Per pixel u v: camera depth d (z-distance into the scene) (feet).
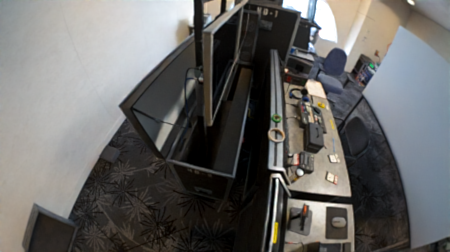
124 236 3.893
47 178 3.040
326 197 3.182
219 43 1.566
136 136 6.428
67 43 3.035
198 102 3.464
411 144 2.628
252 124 7.286
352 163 4.093
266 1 4.184
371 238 3.857
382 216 4.371
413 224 1.752
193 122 4.067
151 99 2.674
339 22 10.801
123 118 6.880
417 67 2.326
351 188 5.360
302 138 3.833
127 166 5.504
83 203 4.259
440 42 3.488
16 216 1.444
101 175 5.102
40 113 2.705
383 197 4.945
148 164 5.663
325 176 3.167
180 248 3.946
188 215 4.645
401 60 2.998
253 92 7.306
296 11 4.177
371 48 11.231
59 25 2.463
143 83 2.353
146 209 4.597
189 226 4.420
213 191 4.040
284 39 5.072
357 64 11.951
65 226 3.177
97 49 4.355
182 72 3.656
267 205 1.865
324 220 2.535
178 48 3.247
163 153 3.125
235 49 3.002
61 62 3.064
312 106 4.440
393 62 3.405
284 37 5.014
